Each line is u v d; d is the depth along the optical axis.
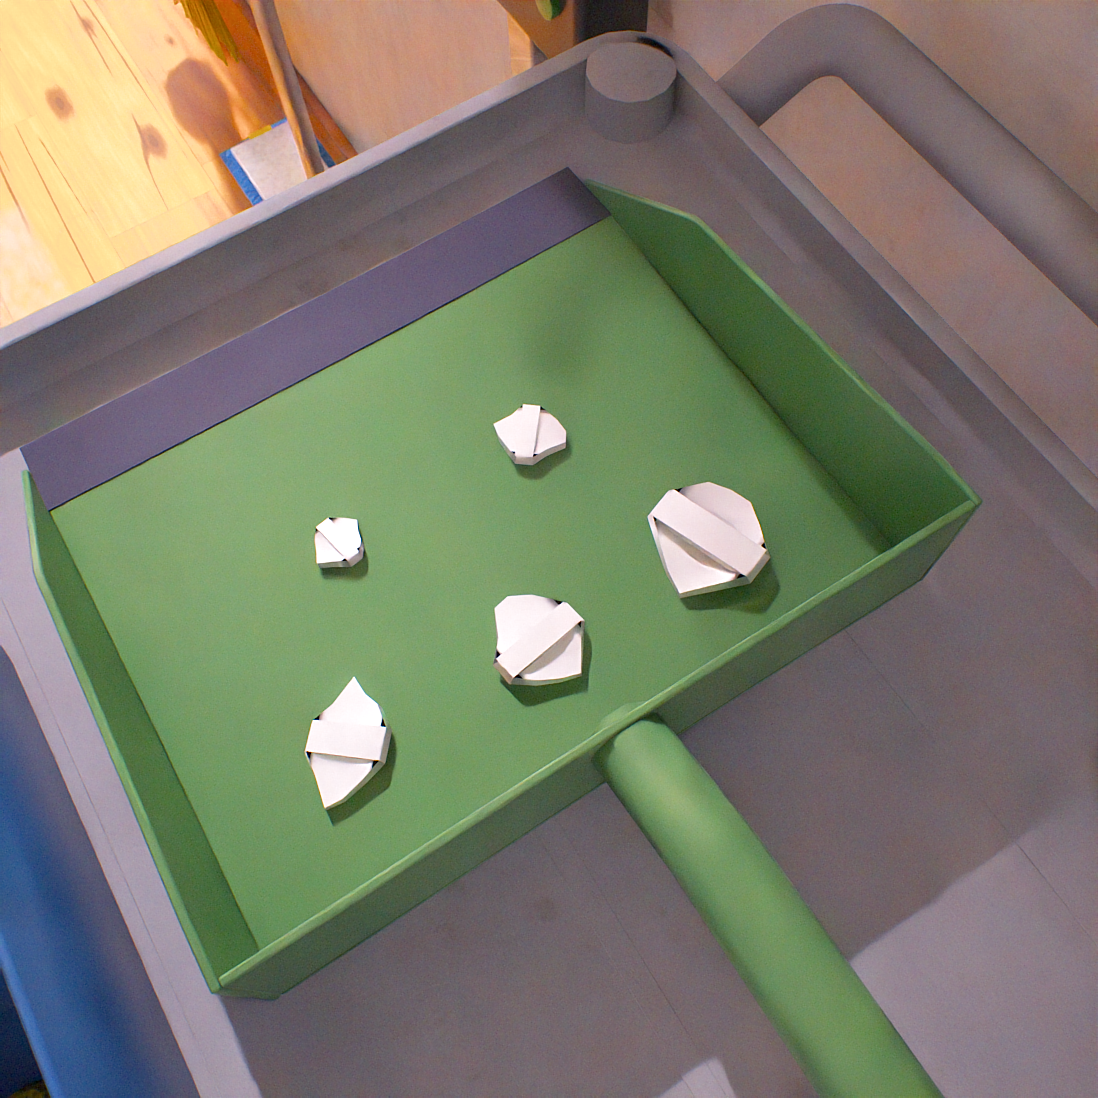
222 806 0.343
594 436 0.393
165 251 0.413
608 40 0.448
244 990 0.288
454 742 0.348
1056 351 0.490
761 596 0.364
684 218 0.381
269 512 0.386
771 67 0.430
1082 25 0.392
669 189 0.443
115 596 0.375
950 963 0.319
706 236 0.373
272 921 0.328
